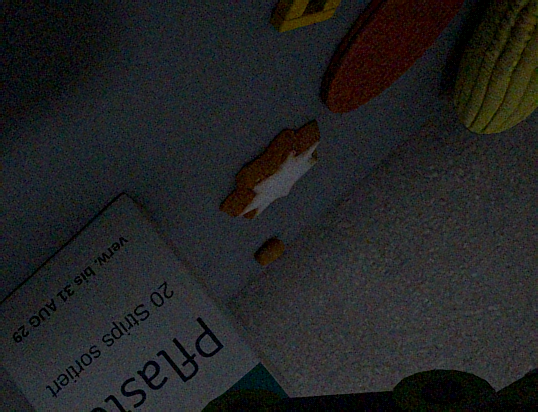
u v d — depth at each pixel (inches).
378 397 4.04
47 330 9.11
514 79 13.17
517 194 18.51
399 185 19.35
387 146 17.51
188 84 7.92
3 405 13.15
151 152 8.69
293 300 20.37
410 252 19.37
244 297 20.79
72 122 6.94
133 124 7.81
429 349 19.36
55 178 7.60
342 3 8.95
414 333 19.45
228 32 7.58
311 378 20.35
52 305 9.12
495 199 18.67
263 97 9.68
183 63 7.47
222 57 7.95
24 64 5.75
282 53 8.94
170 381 8.80
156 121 8.12
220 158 10.44
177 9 6.59
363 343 19.87
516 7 11.80
